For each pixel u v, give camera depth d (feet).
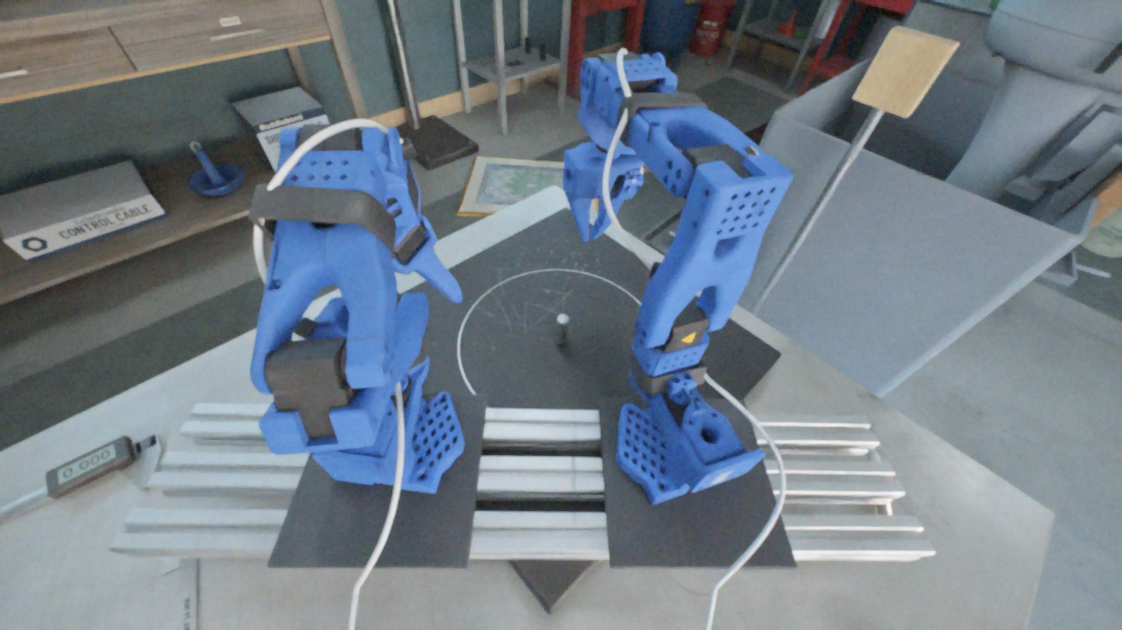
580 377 1.552
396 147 0.842
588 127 1.139
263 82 6.499
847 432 1.359
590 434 1.306
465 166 7.711
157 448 1.393
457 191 7.206
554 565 1.163
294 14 4.540
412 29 7.511
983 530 1.377
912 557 1.188
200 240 6.110
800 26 11.047
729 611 1.199
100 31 3.706
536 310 1.748
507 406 1.462
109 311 5.222
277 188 0.709
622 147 1.204
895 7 8.334
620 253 2.002
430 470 1.139
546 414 1.341
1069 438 4.797
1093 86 3.133
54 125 5.311
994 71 4.611
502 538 1.108
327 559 1.040
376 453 0.977
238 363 1.627
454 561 1.052
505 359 1.586
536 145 8.322
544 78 10.105
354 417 0.671
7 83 3.530
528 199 2.404
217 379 1.579
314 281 0.741
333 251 0.724
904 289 3.826
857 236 3.891
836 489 1.237
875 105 3.136
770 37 10.315
